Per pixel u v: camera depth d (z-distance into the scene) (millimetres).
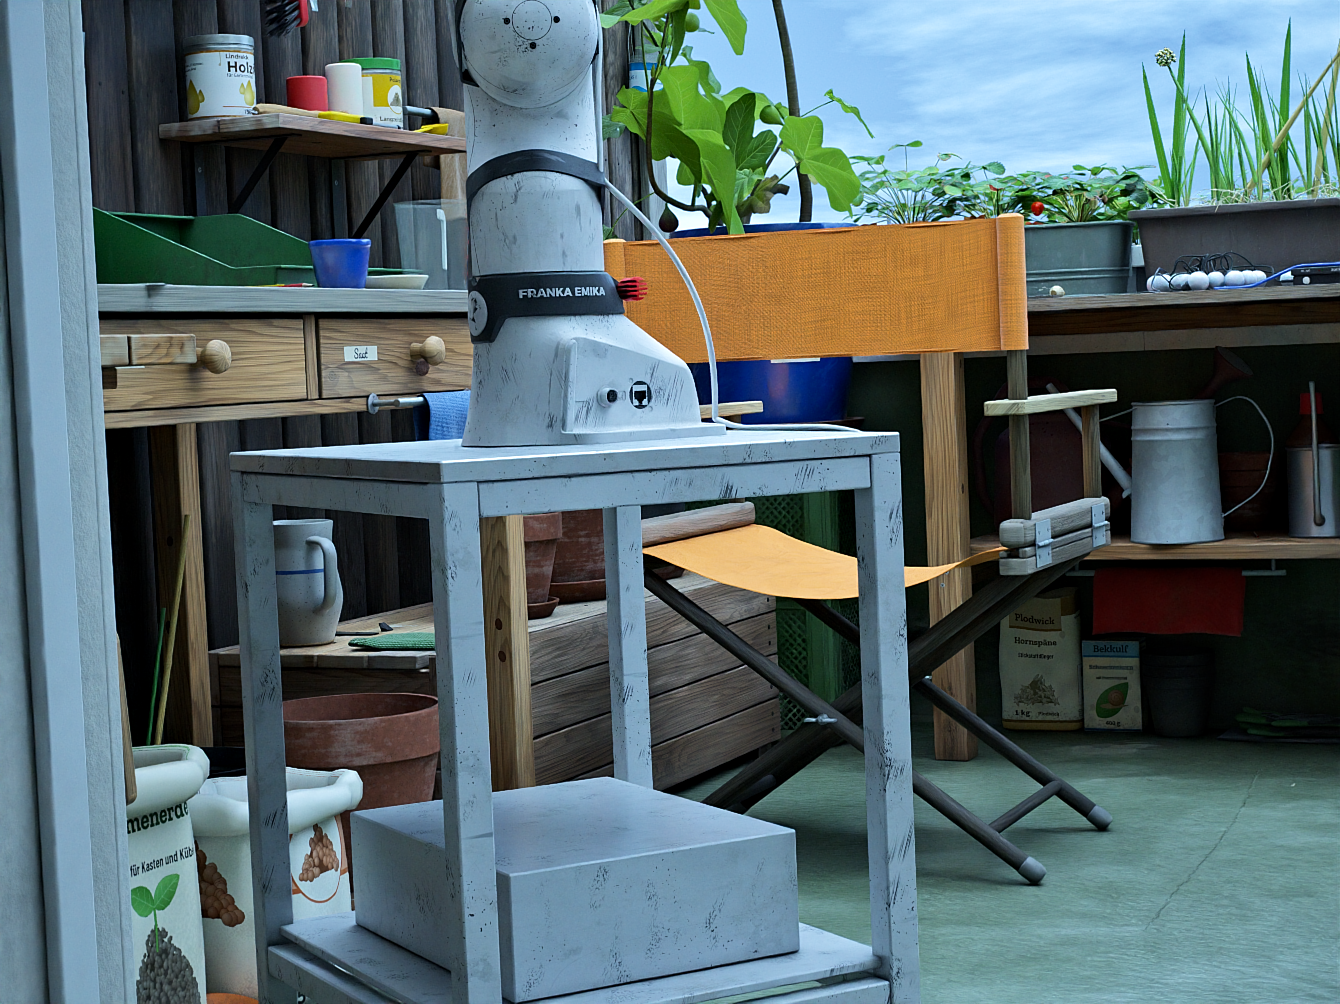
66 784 1157
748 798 3619
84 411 1190
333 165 3687
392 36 3864
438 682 1723
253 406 2497
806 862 3307
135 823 2363
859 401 4530
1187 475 3938
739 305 3195
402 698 3024
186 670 3214
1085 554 3385
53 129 1172
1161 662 4194
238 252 3177
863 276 3123
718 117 3858
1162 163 4345
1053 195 4456
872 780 1901
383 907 2035
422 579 3923
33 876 1149
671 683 3814
